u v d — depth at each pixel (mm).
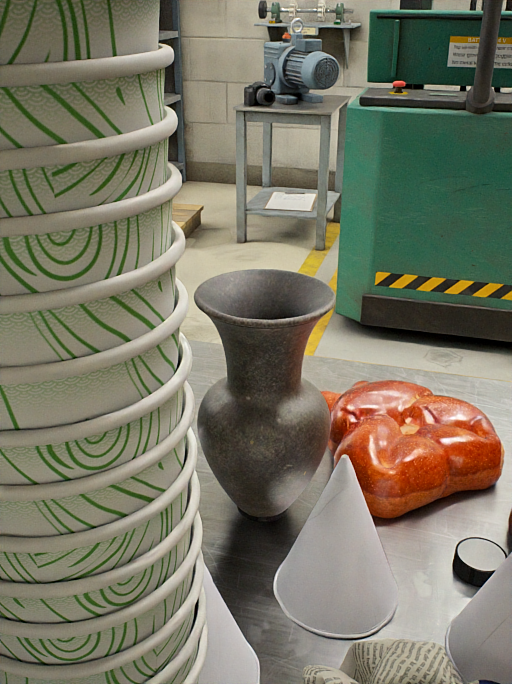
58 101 146
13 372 164
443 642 393
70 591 193
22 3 137
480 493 508
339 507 388
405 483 470
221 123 4359
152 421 192
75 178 154
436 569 442
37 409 172
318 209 3314
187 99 4350
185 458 232
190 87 4314
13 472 179
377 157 2305
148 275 173
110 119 156
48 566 192
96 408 178
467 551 439
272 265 3218
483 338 2448
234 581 432
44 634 199
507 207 2259
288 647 390
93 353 173
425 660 314
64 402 173
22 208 152
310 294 440
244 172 3338
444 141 2227
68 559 192
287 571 416
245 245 3459
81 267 162
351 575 391
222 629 346
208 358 687
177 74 4247
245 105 3265
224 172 4479
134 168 165
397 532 471
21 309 158
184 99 4355
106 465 186
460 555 436
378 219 2386
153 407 186
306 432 431
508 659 355
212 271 3148
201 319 2702
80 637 204
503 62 2488
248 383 428
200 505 495
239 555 452
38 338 165
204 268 3181
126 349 174
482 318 2419
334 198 3629
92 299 163
